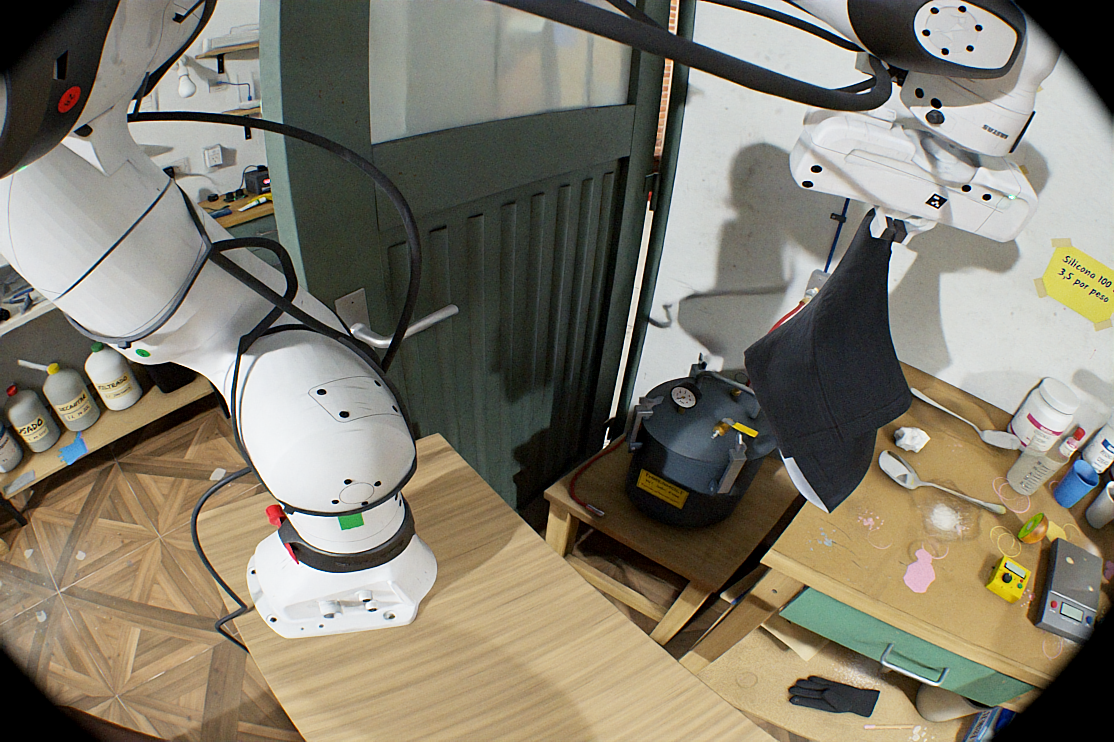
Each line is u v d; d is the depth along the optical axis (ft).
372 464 1.027
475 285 2.757
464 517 2.239
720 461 2.970
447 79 1.953
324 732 1.328
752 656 3.486
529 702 1.525
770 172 3.109
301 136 0.932
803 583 2.032
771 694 3.158
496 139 2.291
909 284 2.868
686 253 3.859
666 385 3.532
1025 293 2.332
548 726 1.440
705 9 2.660
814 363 1.431
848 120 0.982
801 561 1.903
